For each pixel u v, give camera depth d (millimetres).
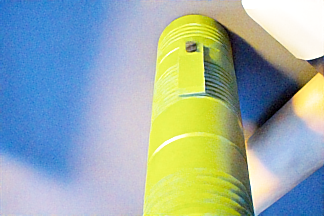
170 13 221
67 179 257
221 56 197
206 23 214
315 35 182
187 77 176
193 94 170
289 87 233
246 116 240
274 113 239
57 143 249
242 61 229
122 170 254
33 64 233
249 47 226
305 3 176
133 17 223
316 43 184
